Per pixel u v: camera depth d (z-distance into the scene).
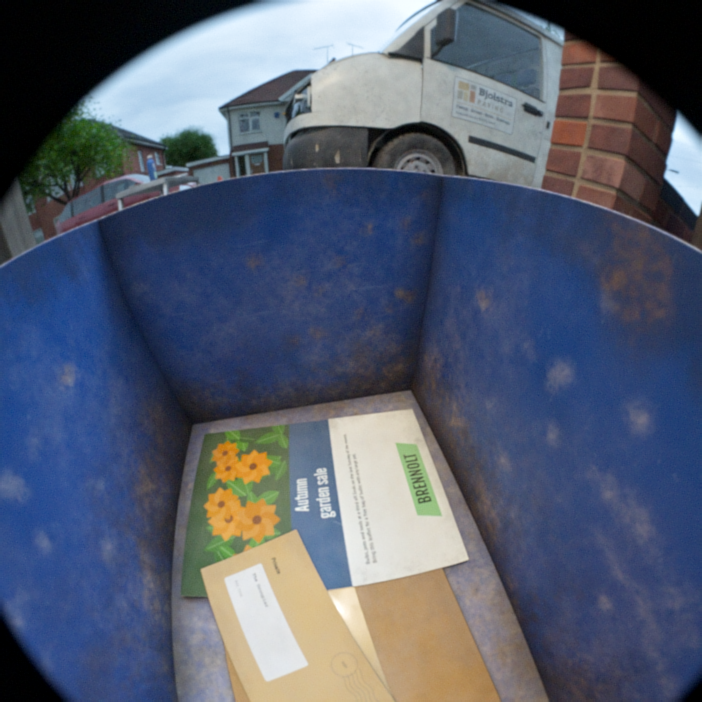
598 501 0.124
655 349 0.083
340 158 1.423
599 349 0.114
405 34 0.770
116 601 0.125
